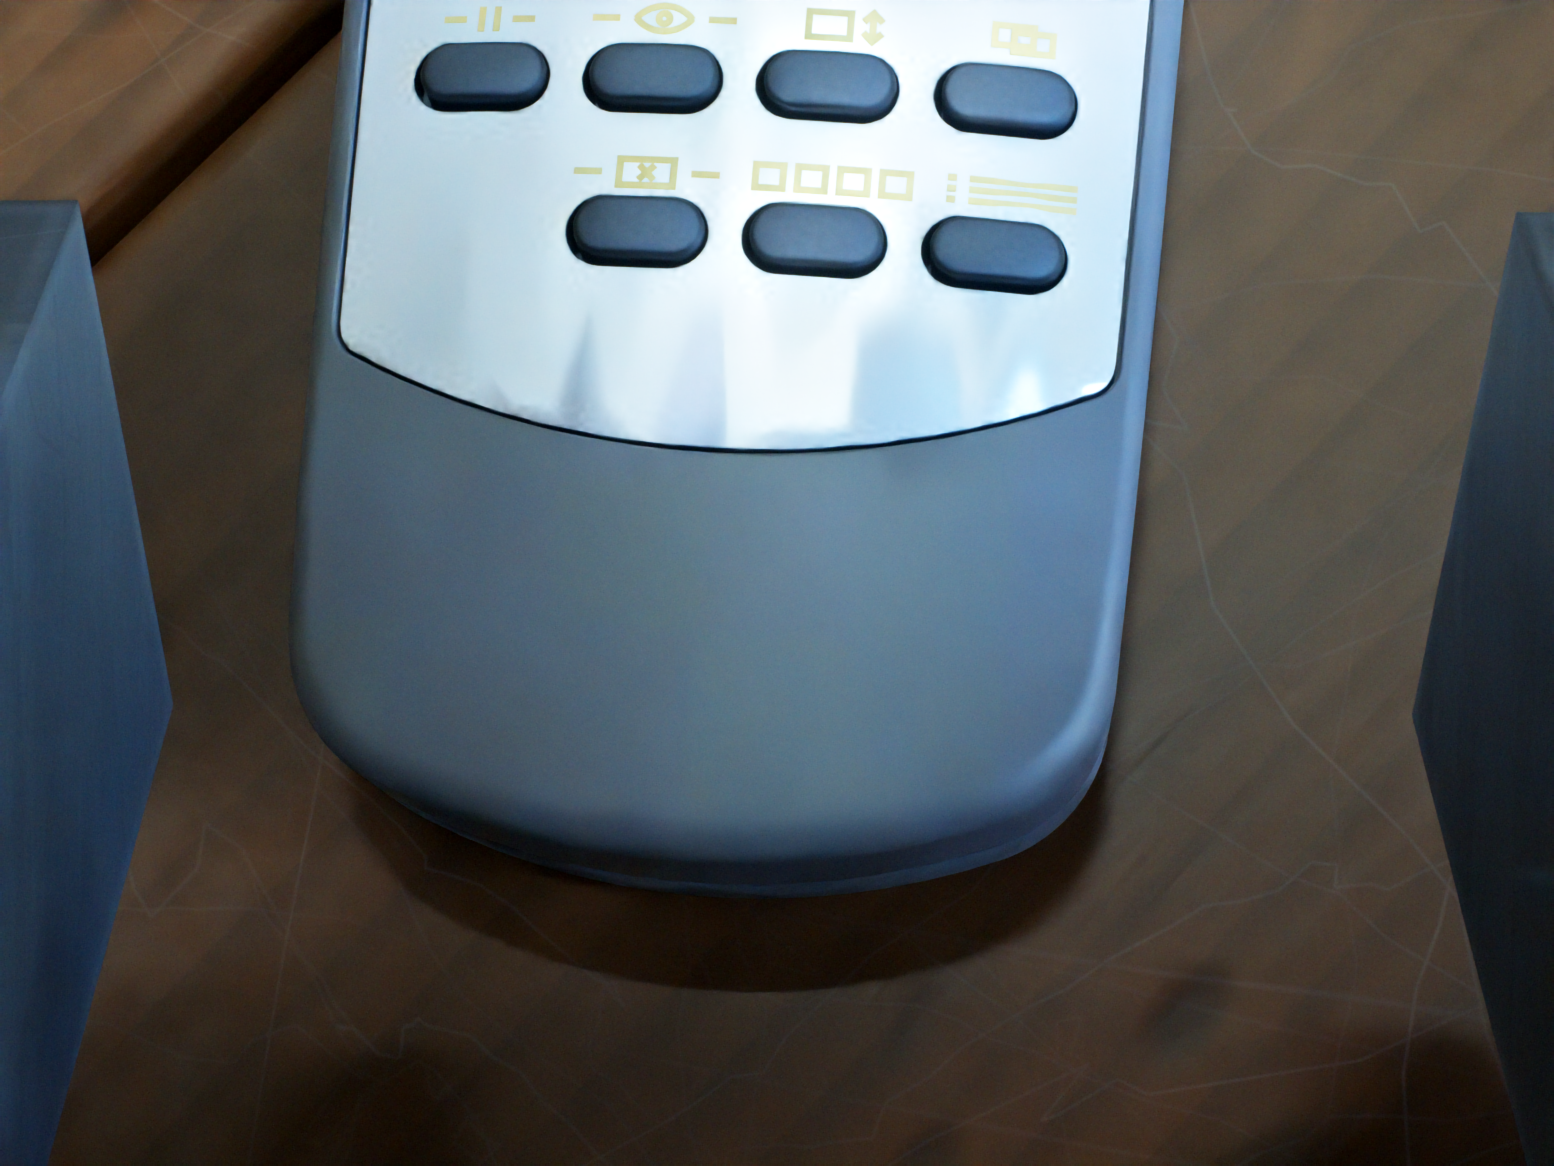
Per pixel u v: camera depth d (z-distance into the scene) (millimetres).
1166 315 187
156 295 193
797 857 160
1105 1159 174
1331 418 184
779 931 179
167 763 185
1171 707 180
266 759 185
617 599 162
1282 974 176
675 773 160
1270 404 185
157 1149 179
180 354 192
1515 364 100
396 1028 180
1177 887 178
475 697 162
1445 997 175
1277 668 181
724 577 162
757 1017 178
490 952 180
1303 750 179
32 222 100
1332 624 181
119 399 192
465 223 170
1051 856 179
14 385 93
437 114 173
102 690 105
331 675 165
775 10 171
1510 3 190
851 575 162
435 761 162
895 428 164
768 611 162
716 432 165
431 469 167
